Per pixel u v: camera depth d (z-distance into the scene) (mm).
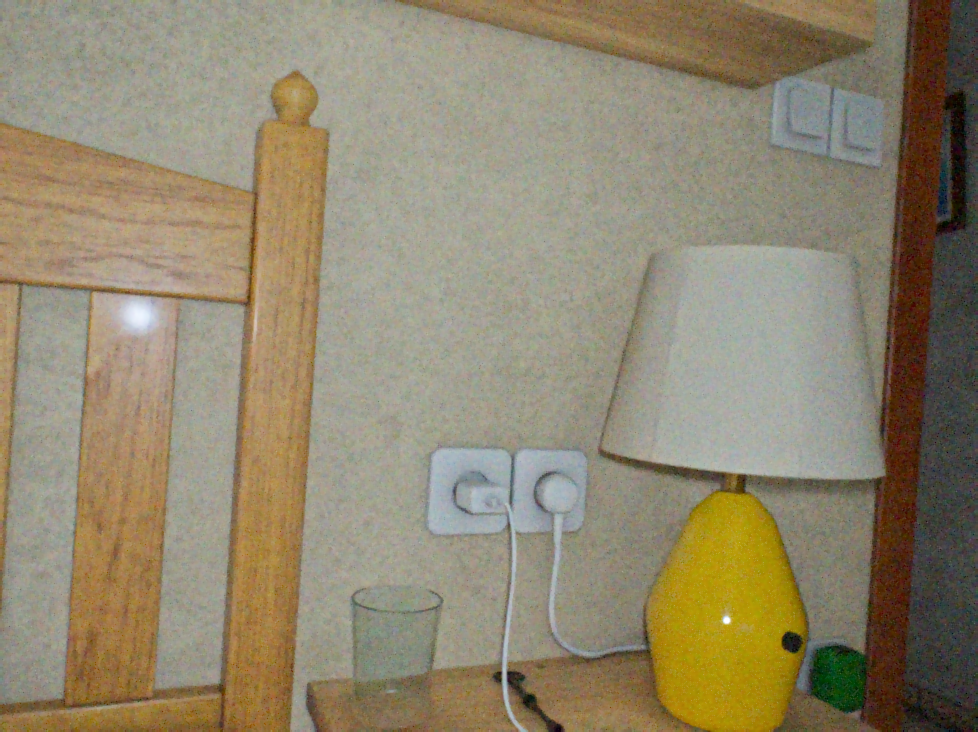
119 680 645
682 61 844
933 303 2180
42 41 638
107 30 656
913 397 1021
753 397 623
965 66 2136
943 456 2127
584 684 769
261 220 664
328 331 735
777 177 937
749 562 682
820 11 738
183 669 694
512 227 804
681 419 642
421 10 760
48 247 611
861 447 635
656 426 656
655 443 653
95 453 633
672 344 664
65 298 650
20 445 640
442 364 779
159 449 652
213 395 697
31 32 635
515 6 740
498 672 774
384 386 757
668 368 661
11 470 638
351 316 743
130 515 644
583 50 830
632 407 685
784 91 926
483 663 806
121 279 631
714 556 689
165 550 685
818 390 625
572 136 828
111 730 639
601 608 859
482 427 798
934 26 1016
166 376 652
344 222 737
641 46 812
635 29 772
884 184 1005
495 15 762
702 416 633
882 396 1012
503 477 797
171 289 646
